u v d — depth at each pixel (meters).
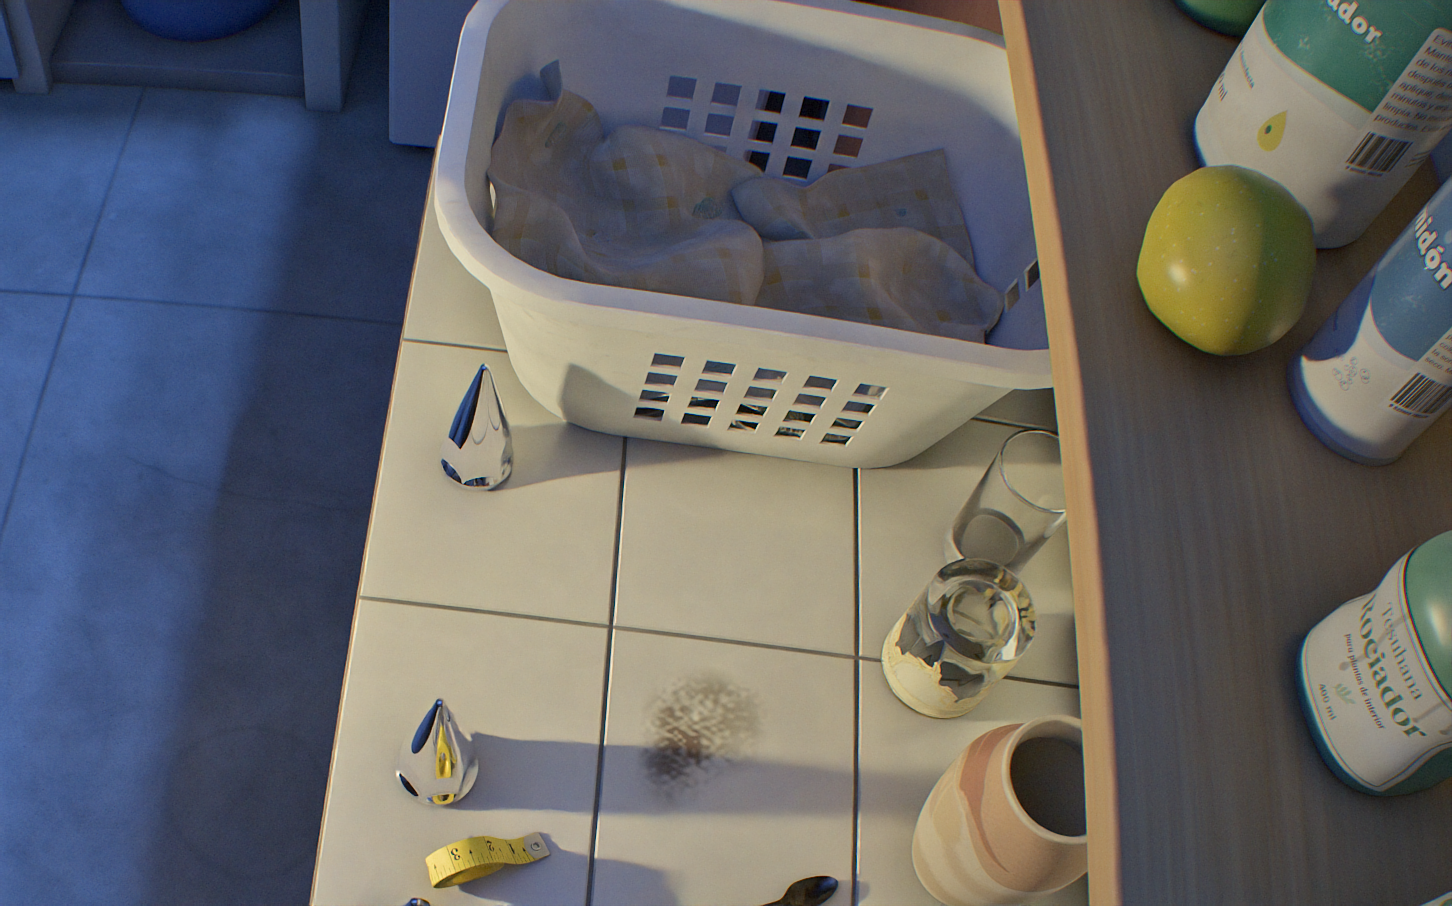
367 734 0.932
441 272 1.076
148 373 1.959
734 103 1.952
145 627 1.815
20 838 1.700
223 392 1.954
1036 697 0.979
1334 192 0.506
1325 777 0.452
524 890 0.902
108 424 1.923
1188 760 0.450
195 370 1.965
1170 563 0.478
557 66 0.937
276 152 2.129
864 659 0.981
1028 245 0.965
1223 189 0.465
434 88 1.983
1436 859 0.444
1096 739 0.460
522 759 0.934
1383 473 0.504
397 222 2.089
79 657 1.793
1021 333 0.959
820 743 0.953
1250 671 0.465
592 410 0.990
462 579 0.979
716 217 1.057
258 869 1.709
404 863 0.902
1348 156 0.486
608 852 0.915
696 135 1.030
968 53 0.936
